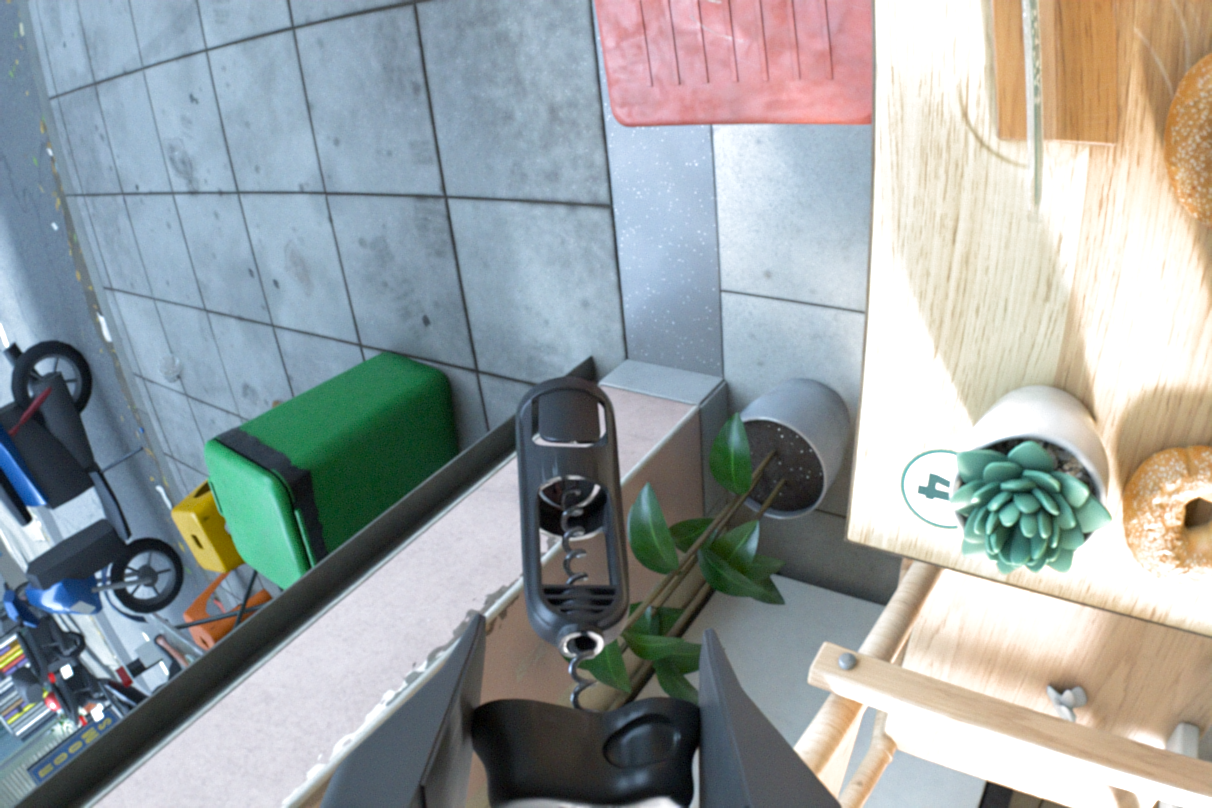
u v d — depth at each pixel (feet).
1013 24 1.021
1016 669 2.266
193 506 8.024
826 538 4.727
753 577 3.509
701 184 4.105
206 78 6.072
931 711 1.517
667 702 0.694
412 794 0.508
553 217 4.756
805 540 4.827
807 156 3.703
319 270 6.349
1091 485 1.147
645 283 4.612
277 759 2.528
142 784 2.415
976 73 1.112
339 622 3.149
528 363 5.468
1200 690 1.897
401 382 5.835
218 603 13.782
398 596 3.268
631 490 3.918
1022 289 1.232
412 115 4.988
